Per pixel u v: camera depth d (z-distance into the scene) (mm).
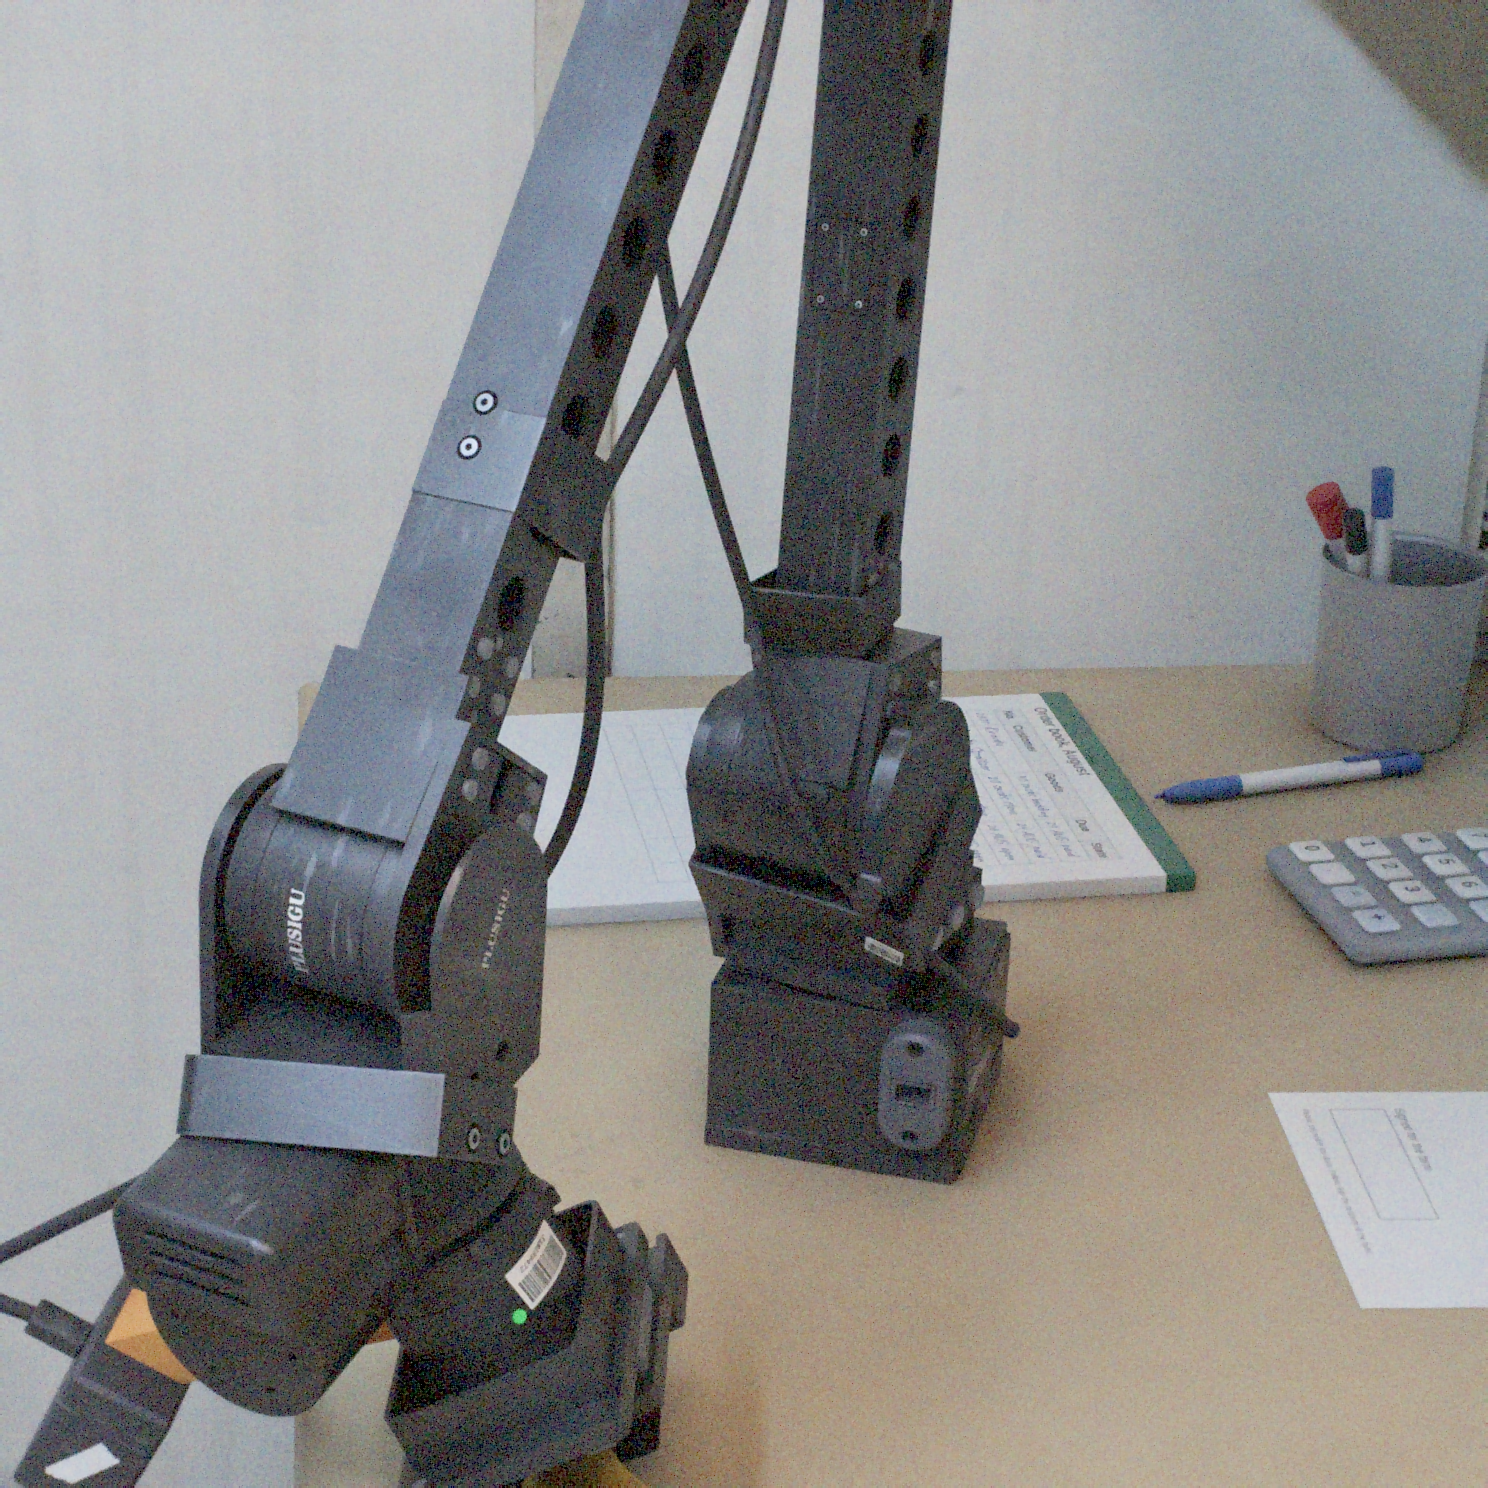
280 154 1471
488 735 803
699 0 852
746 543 1582
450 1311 858
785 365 1546
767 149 1500
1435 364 1591
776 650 1056
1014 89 1504
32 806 1589
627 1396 856
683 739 1472
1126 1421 995
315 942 797
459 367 839
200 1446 1760
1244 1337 1041
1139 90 1513
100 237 1475
